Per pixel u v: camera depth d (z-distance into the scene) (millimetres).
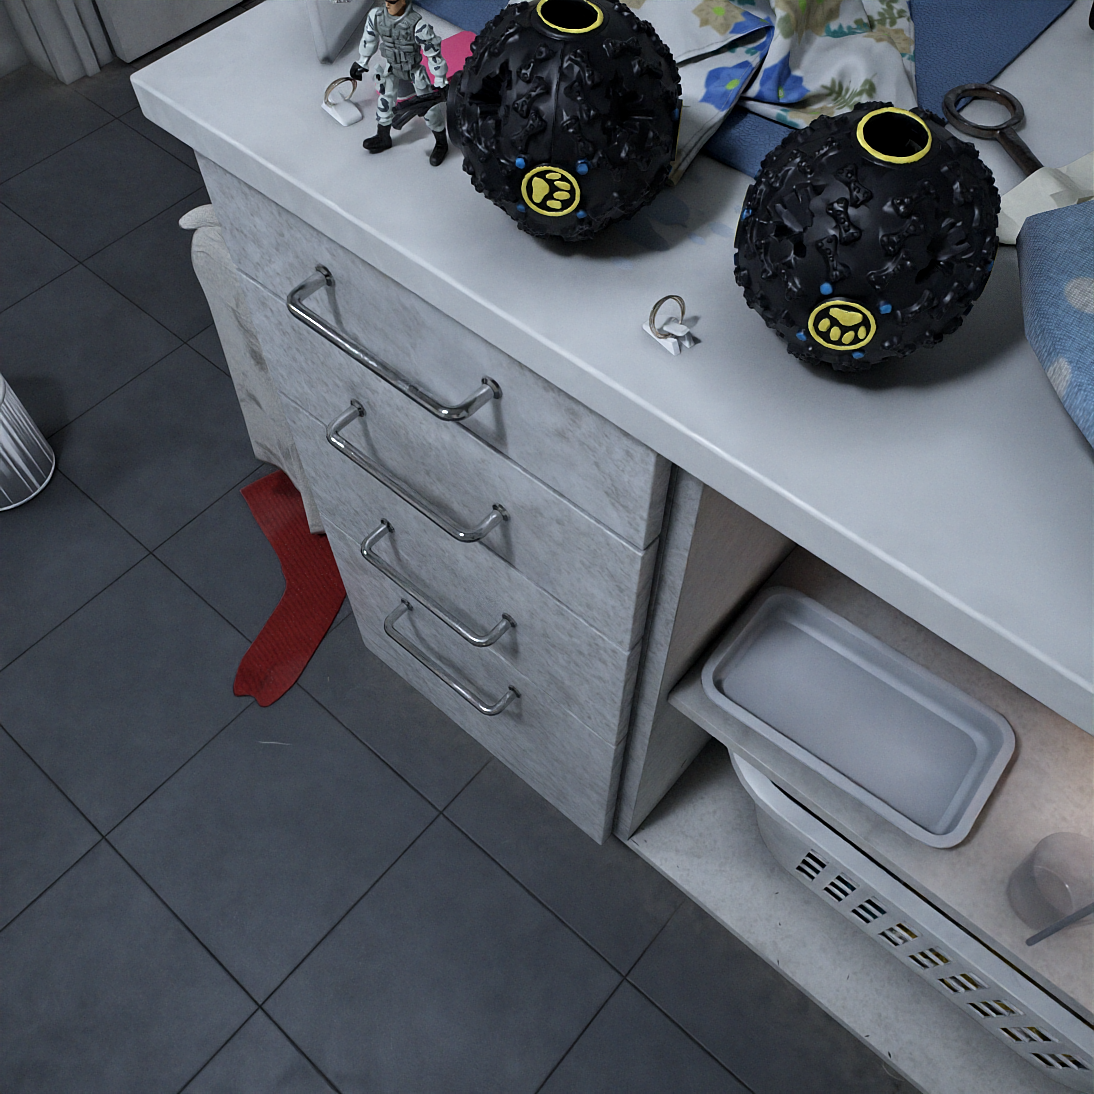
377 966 1196
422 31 522
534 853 1266
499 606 868
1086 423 418
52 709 1372
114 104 2090
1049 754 811
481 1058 1144
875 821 783
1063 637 420
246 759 1333
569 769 1050
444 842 1274
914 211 410
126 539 1518
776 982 1186
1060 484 462
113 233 1881
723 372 499
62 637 1430
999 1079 1027
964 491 460
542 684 928
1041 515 453
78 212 1912
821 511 454
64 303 1784
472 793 1308
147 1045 1152
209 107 614
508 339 532
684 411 485
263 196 658
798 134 439
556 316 519
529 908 1231
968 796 779
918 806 785
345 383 772
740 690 837
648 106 473
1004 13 659
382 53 545
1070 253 454
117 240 1870
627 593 682
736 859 1145
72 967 1196
